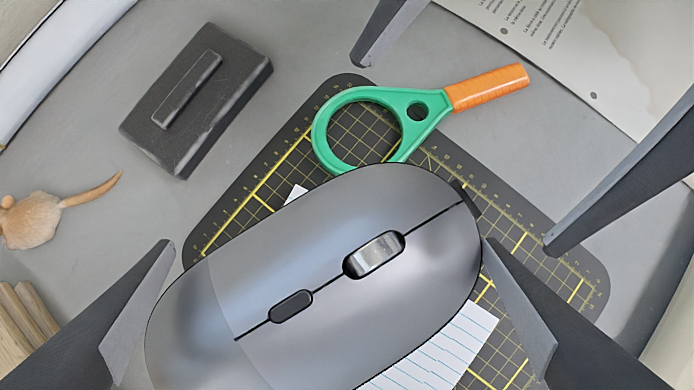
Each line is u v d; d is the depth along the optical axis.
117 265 0.261
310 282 0.104
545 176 0.259
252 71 0.260
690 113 0.061
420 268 0.109
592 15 0.280
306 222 0.116
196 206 0.266
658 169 0.066
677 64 0.269
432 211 0.115
